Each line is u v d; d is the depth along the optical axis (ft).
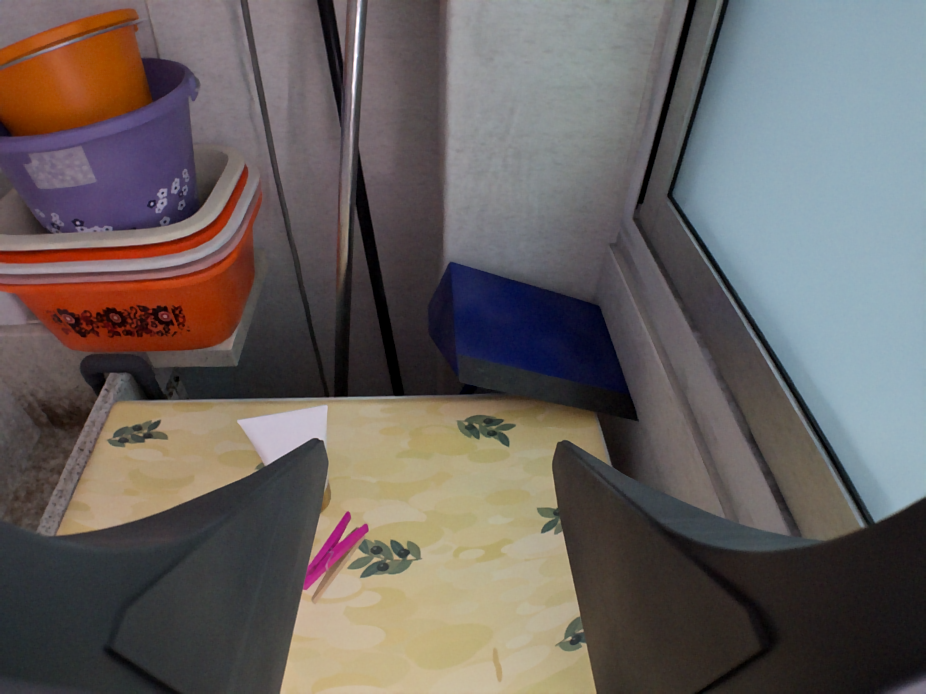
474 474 1.962
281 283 3.534
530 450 2.043
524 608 1.623
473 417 2.148
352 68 1.934
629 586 0.303
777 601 0.174
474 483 1.936
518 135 2.153
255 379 4.160
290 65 2.593
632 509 0.298
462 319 2.188
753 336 1.502
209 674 0.246
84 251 2.133
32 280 2.143
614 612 0.327
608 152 2.223
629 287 2.305
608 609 0.338
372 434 2.074
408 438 2.066
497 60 1.943
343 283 2.462
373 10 2.445
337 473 1.946
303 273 3.489
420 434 2.081
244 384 4.192
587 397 2.164
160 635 0.202
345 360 2.728
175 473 1.914
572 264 2.622
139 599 0.188
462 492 1.908
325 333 3.867
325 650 1.515
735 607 0.194
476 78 1.986
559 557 1.744
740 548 0.206
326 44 2.351
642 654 0.282
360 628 1.565
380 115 2.806
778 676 0.171
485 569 1.710
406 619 1.590
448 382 3.168
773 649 0.175
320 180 3.044
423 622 1.585
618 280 2.408
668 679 0.250
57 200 2.014
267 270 3.454
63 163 1.892
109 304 2.369
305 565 0.415
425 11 2.464
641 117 2.115
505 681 1.472
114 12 1.912
